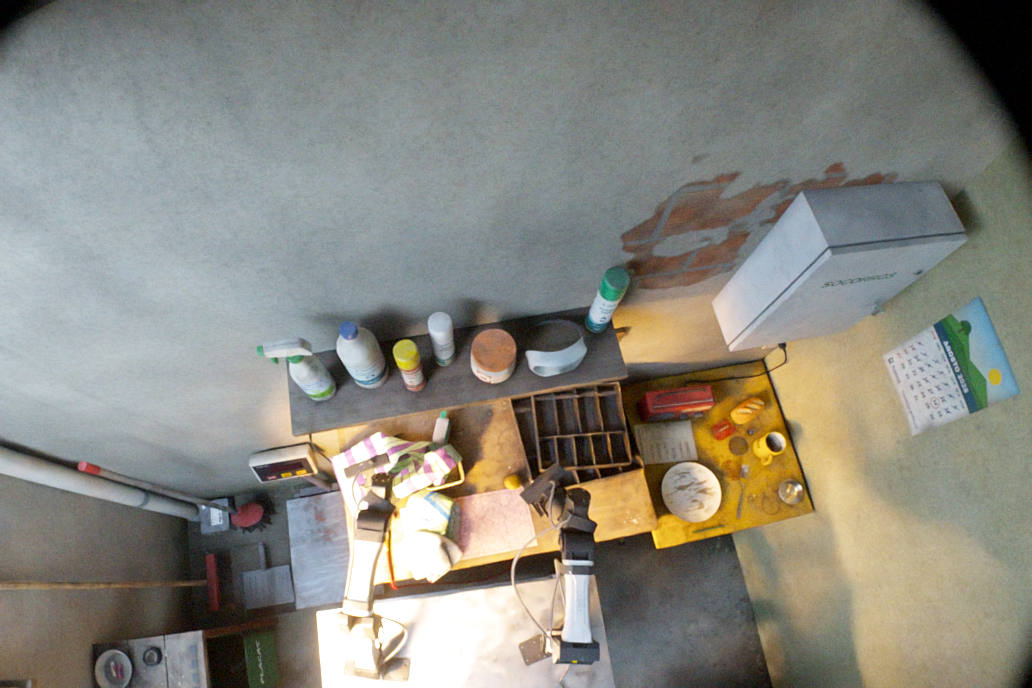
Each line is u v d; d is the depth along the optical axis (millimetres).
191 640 1680
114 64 510
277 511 2542
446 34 571
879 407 1448
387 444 1664
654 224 1016
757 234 1113
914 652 1404
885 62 678
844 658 1748
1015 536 1038
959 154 910
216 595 2293
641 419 1890
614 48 623
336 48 561
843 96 744
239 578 2402
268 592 2425
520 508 1695
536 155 786
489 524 1681
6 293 815
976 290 1065
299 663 2335
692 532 1790
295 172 728
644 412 1847
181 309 988
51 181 632
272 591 2427
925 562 1341
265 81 581
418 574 1627
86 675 1605
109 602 1819
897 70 694
